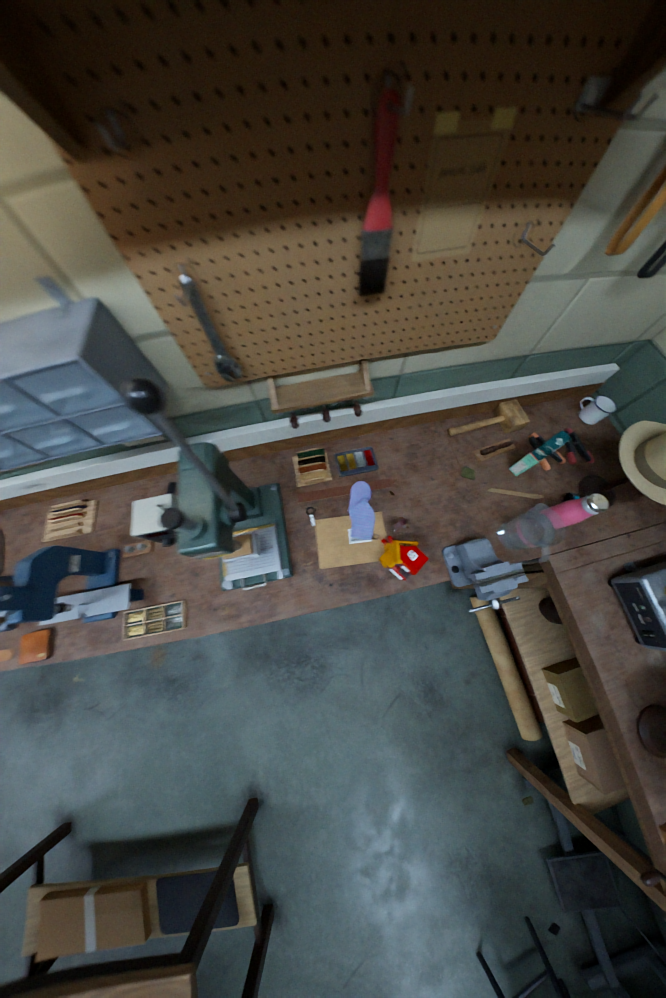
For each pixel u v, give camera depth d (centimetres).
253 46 20.4
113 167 25.5
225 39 19.7
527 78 24.7
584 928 95.5
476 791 119.3
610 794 86.3
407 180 32.4
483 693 135.3
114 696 137.5
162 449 74.9
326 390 64.6
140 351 48.5
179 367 54.6
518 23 21.2
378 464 88.8
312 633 148.7
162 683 140.1
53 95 19.3
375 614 151.7
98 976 51.7
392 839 113.2
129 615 71.9
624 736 58.8
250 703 136.3
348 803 119.3
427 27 20.9
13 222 28.2
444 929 98.7
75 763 125.1
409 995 89.8
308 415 77.9
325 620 151.1
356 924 100.7
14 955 94.1
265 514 80.2
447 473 87.0
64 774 123.0
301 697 137.0
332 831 115.1
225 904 91.4
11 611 49.4
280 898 104.9
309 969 94.2
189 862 110.1
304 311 47.2
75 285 36.6
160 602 73.9
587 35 22.2
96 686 139.3
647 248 47.8
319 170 30.0
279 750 128.2
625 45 23.0
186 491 47.7
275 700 136.7
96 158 24.5
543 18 21.0
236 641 147.8
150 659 144.6
